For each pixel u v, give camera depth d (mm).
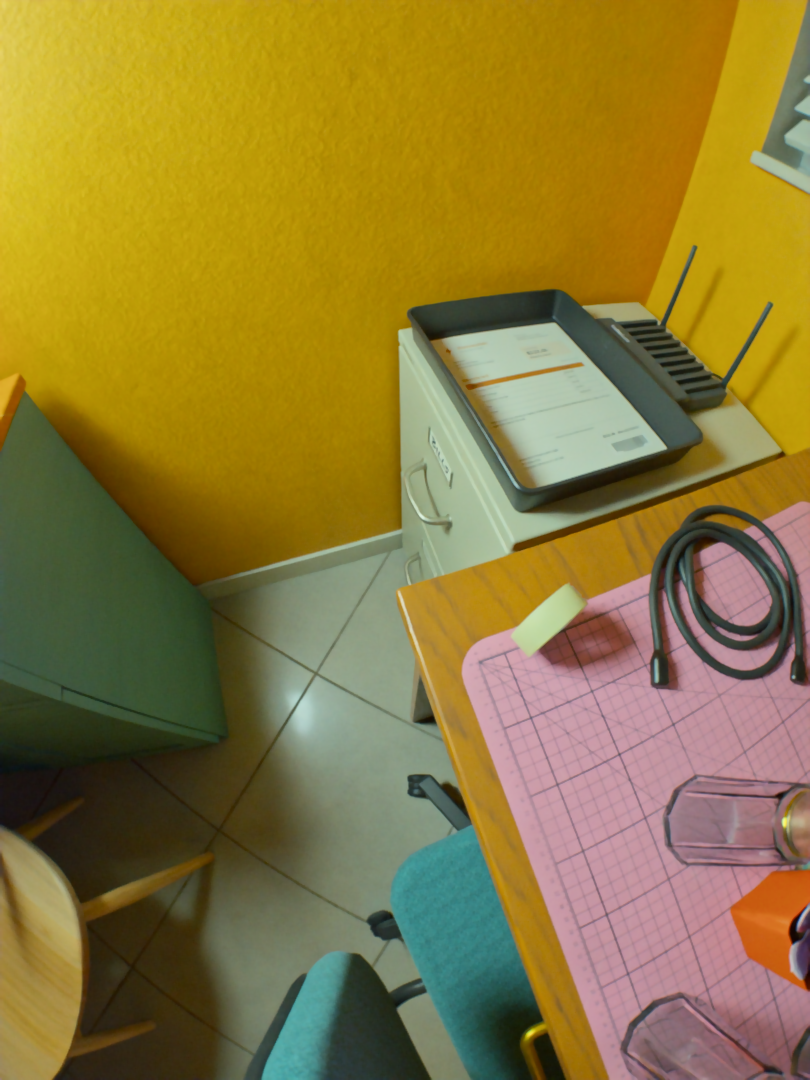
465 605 322
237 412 672
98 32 210
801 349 440
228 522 896
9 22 160
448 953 361
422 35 302
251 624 1083
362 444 829
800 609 290
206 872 742
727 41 301
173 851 763
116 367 528
